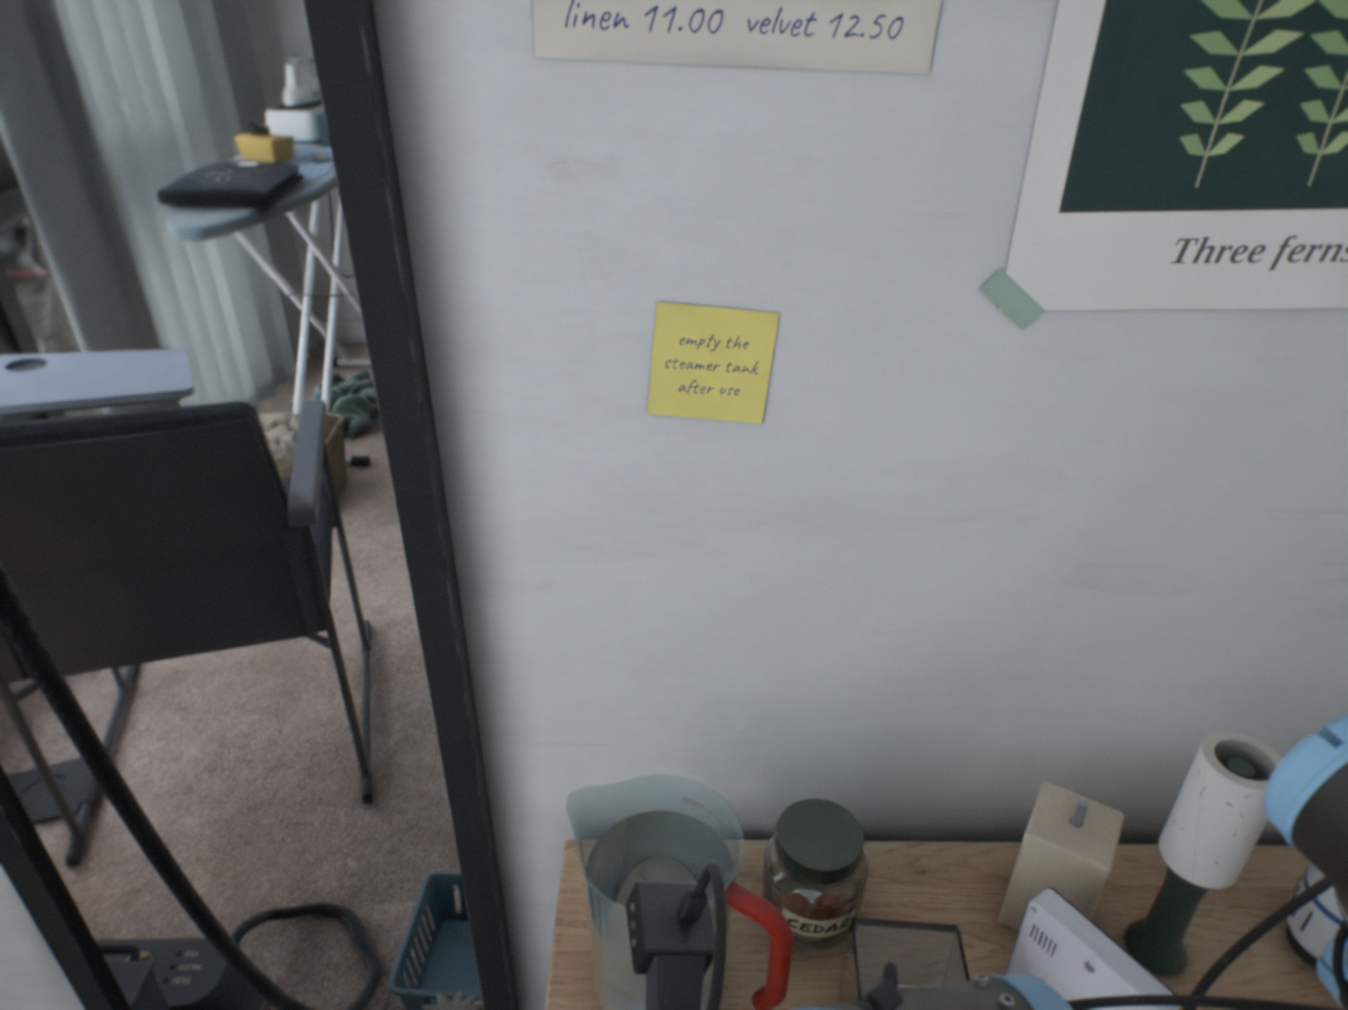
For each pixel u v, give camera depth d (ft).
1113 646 2.344
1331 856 1.287
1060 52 1.614
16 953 3.008
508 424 2.000
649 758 2.554
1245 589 2.248
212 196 1.694
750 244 1.793
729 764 2.568
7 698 2.352
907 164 1.716
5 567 2.135
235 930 2.876
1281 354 1.923
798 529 2.149
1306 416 1.999
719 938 1.323
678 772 2.585
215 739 2.435
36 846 2.656
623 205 1.753
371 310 1.776
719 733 2.504
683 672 2.386
